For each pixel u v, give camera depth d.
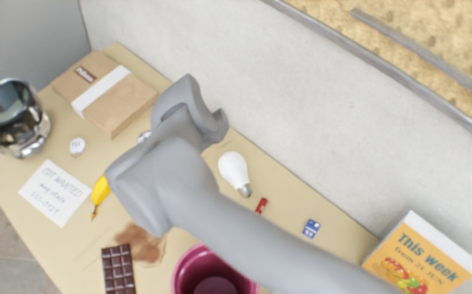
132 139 0.873
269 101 0.754
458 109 0.447
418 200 0.626
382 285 0.211
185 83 0.542
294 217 0.788
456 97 0.441
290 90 0.690
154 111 0.556
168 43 0.882
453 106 0.449
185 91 0.530
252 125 0.851
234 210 0.263
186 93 0.527
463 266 0.519
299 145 0.775
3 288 1.432
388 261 0.638
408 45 0.431
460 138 0.492
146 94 0.915
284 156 0.838
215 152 0.867
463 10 0.367
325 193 0.816
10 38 0.963
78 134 0.871
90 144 0.857
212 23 0.723
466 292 0.670
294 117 0.730
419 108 0.515
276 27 0.615
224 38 0.727
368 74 0.545
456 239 0.611
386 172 0.643
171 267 0.711
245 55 0.716
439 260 0.549
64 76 0.936
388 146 0.604
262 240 0.234
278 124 0.781
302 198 0.815
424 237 0.547
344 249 0.753
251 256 0.232
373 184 0.687
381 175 0.657
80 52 1.223
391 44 0.465
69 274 0.683
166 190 0.297
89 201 0.776
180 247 0.736
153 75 0.992
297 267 0.215
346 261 0.221
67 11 1.079
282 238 0.232
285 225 0.777
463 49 0.396
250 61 0.717
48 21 1.043
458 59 0.408
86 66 0.960
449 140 0.508
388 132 0.586
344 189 0.759
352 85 0.580
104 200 0.780
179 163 0.312
